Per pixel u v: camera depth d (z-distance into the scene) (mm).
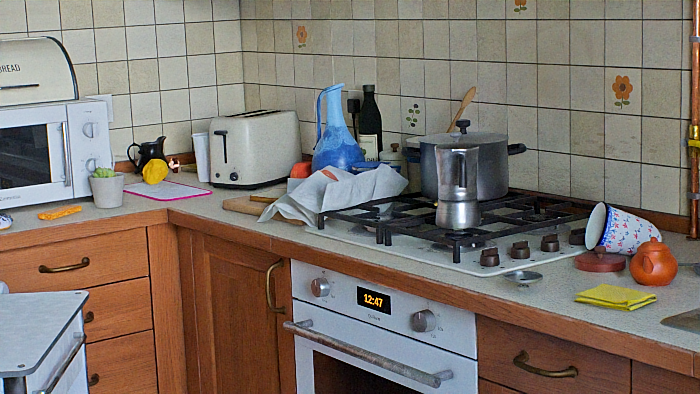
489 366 2053
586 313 1839
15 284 2718
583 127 2554
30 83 2974
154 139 3522
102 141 3020
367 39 3138
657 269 1962
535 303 1907
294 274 2533
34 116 2902
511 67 2708
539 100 2651
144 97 3486
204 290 2882
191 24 3550
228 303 2794
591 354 1849
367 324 2339
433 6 2901
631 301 1839
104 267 2849
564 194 2628
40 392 1765
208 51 3597
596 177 2543
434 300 2078
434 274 2123
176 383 3011
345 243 2407
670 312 1826
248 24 3617
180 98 3558
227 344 2827
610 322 1787
